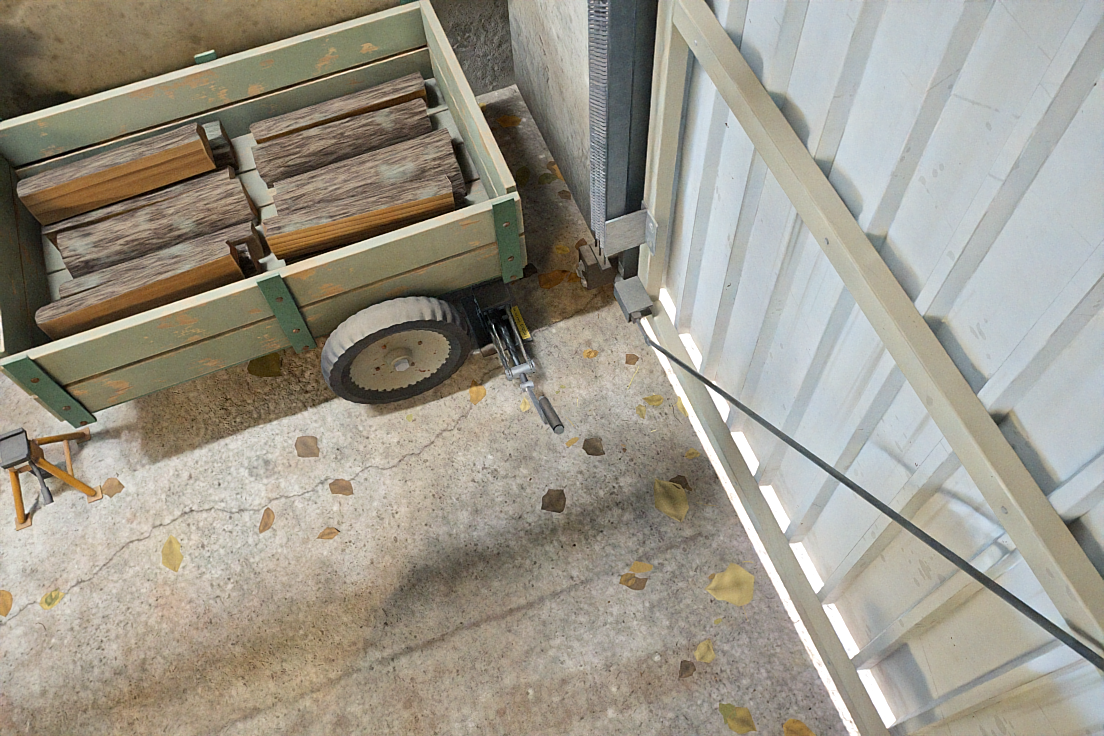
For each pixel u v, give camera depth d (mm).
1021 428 824
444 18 1834
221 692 1453
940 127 788
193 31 1658
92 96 1572
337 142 1660
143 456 1654
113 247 1570
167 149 1530
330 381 1539
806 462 1346
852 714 1370
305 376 1719
